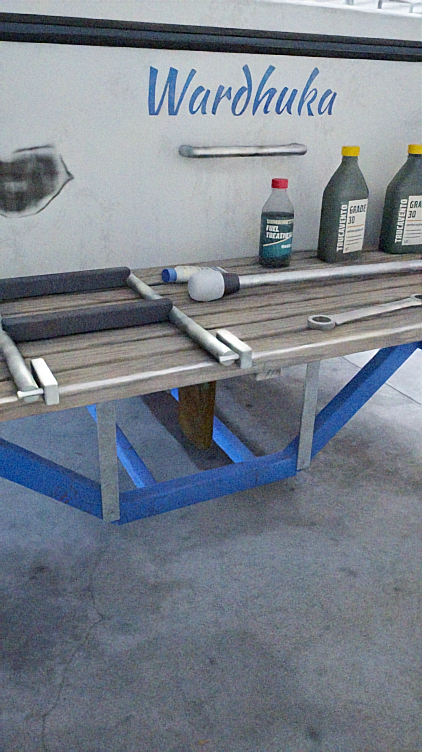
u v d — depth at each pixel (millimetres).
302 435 1792
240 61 1214
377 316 1034
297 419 2281
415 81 1412
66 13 1049
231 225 1347
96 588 1495
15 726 1171
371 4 5381
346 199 1277
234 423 2243
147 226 1262
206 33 1148
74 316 896
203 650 1338
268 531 1702
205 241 1334
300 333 947
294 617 1427
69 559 1584
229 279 1070
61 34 1044
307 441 1811
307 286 1179
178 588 1501
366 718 1202
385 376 1863
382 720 1199
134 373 802
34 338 882
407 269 1254
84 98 1114
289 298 1103
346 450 2093
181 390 1790
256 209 1359
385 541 1675
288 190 1376
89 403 772
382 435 2189
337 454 2069
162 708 1212
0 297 1037
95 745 1141
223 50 1181
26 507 1773
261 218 1260
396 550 1643
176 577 1535
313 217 1433
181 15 1132
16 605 1441
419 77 1413
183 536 1675
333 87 1326
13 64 1044
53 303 1049
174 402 2381
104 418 1473
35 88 1072
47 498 1814
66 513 1753
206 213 1309
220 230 1339
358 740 1161
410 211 1379
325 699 1238
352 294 1154
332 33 1277
